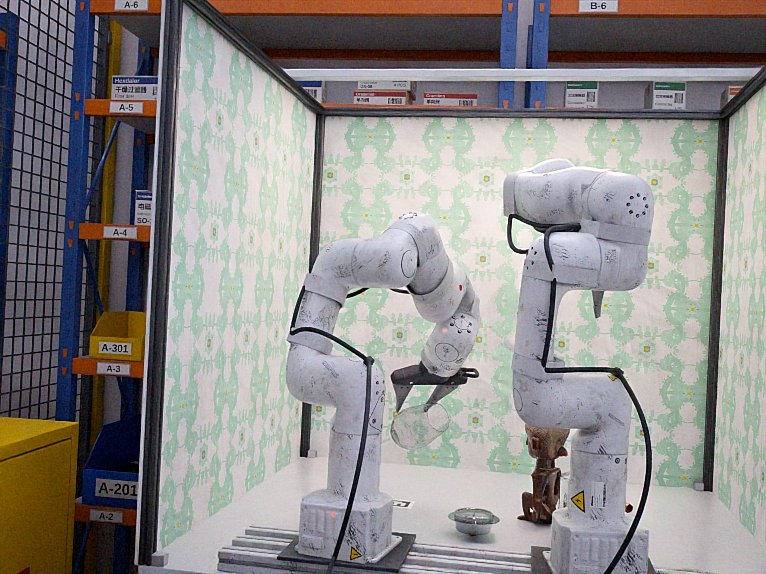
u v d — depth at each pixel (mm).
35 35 2829
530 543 1454
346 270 1338
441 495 1772
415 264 1324
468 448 2049
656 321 1974
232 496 1636
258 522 1504
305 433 2108
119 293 2781
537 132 2030
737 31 2286
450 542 1437
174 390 1347
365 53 2622
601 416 1175
